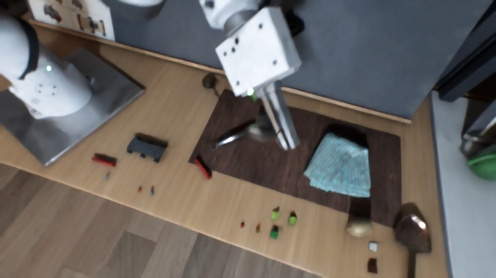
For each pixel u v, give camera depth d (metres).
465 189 0.576
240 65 0.338
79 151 0.595
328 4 0.570
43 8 0.792
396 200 0.554
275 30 0.280
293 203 0.545
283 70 0.293
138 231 1.178
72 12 0.770
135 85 0.697
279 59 0.291
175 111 0.666
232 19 0.303
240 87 0.356
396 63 0.598
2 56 0.475
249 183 0.566
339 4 0.564
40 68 0.533
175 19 0.691
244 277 1.092
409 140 0.642
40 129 0.611
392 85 0.628
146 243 1.151
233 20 0.303
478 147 0.638
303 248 0.497
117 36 0.773
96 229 1.177
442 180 0.586
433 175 0.592
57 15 0.792
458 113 0.695
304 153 0.610
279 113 0.336
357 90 0.659
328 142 0.593
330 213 0.536
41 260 1.105
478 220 0.540
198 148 0.607
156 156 0.577
